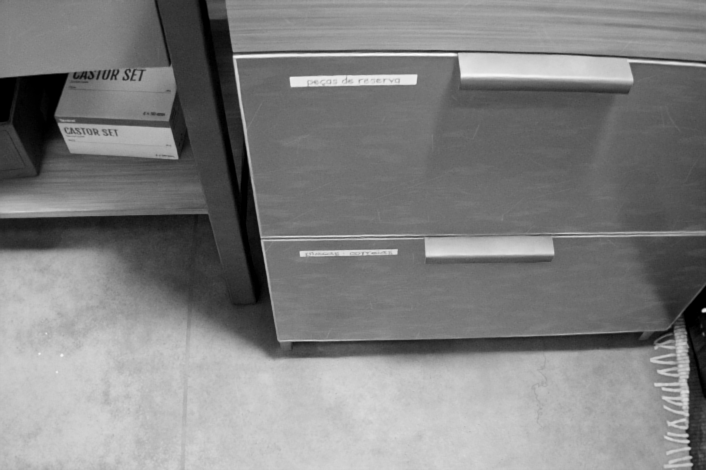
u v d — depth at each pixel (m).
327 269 1.038
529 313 1.177
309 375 1.316
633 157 0.829
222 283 1.388
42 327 1.343
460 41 0.675
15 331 1.338
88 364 1.315
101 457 1.242
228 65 1.355
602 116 0.767
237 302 1.353
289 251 0.994
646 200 0.906
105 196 1.235
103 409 1.280
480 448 1.262
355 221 0.935
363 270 1.043
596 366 1.327
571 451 1.259
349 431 1.274
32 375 1.302
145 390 1.297
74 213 1.229
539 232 0.967
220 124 0.933
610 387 1.309
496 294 1.116
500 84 0.685
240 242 1.175
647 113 0.762
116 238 1.425
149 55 0.823
